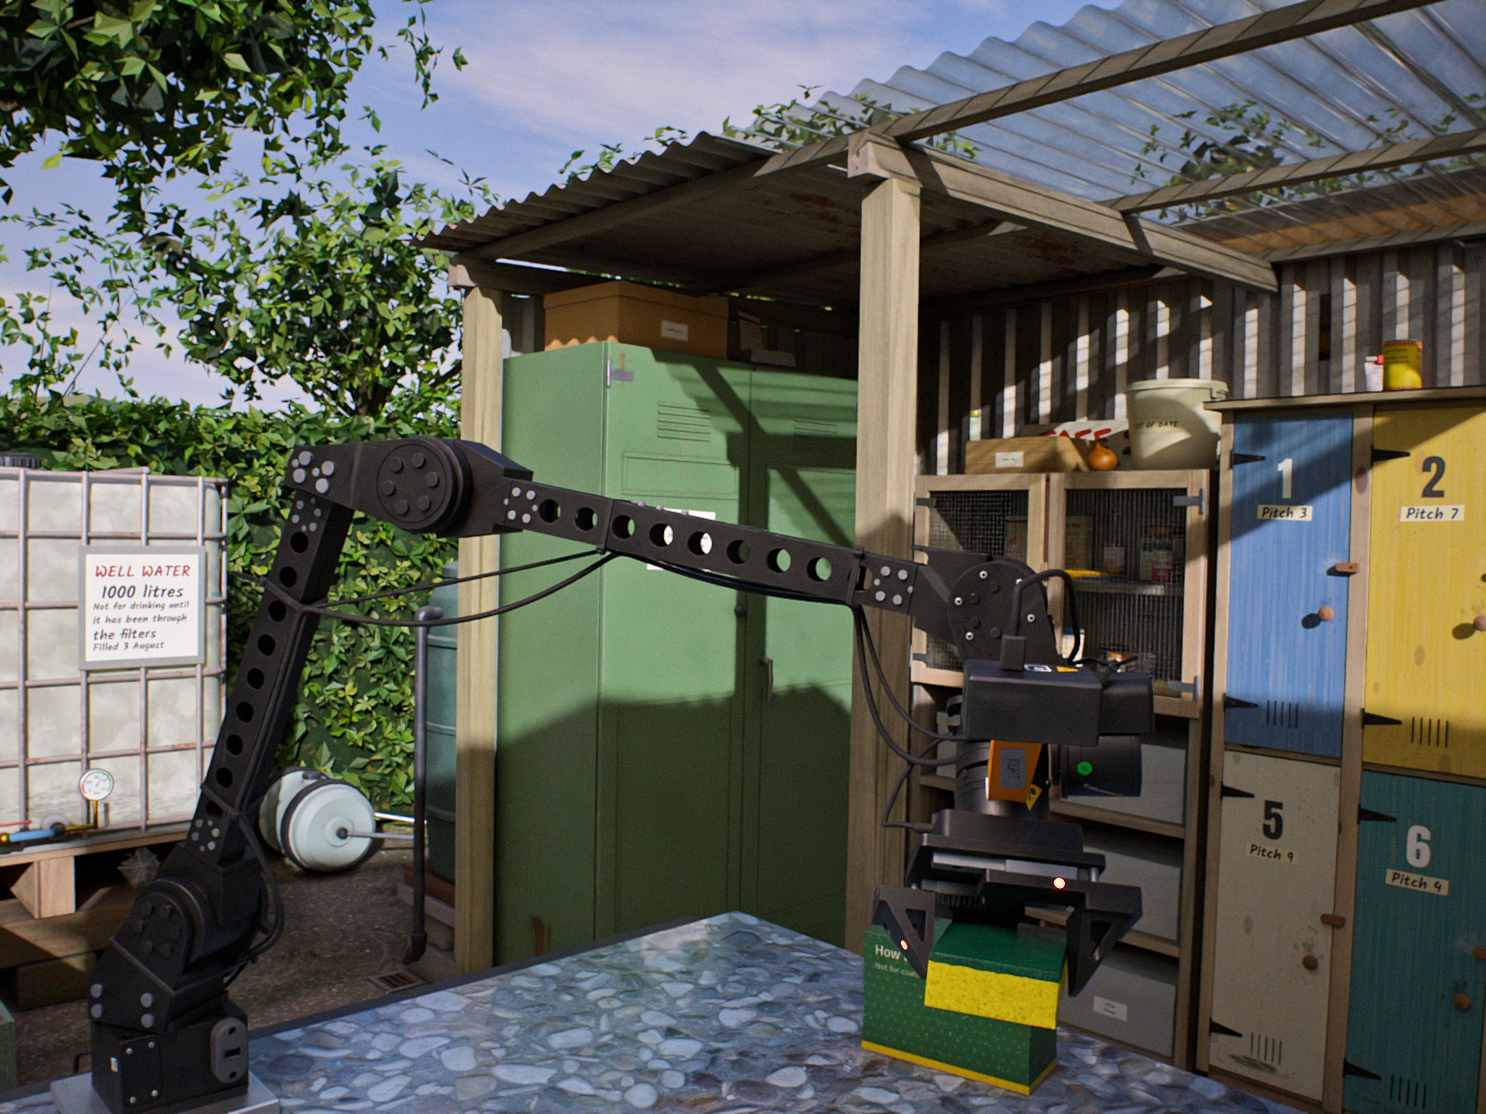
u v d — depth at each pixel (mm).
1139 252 2481
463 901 2856
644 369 2645
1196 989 2712
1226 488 2610
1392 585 2354
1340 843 2425
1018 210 2146
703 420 2773
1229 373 3104
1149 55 1565
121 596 3173
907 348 1912
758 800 2937
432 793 3251
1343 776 2422
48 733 3081
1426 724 2305
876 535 1905
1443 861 2279
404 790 5177
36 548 3049
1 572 2992
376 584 5104
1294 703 2499
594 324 2735
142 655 3215
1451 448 2272
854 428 3147
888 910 667
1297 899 2490
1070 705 575
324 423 5274
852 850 1941
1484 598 2229
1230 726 2603
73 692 3122
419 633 3184
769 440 2926
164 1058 862
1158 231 2523
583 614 2638
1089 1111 937
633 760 2657
